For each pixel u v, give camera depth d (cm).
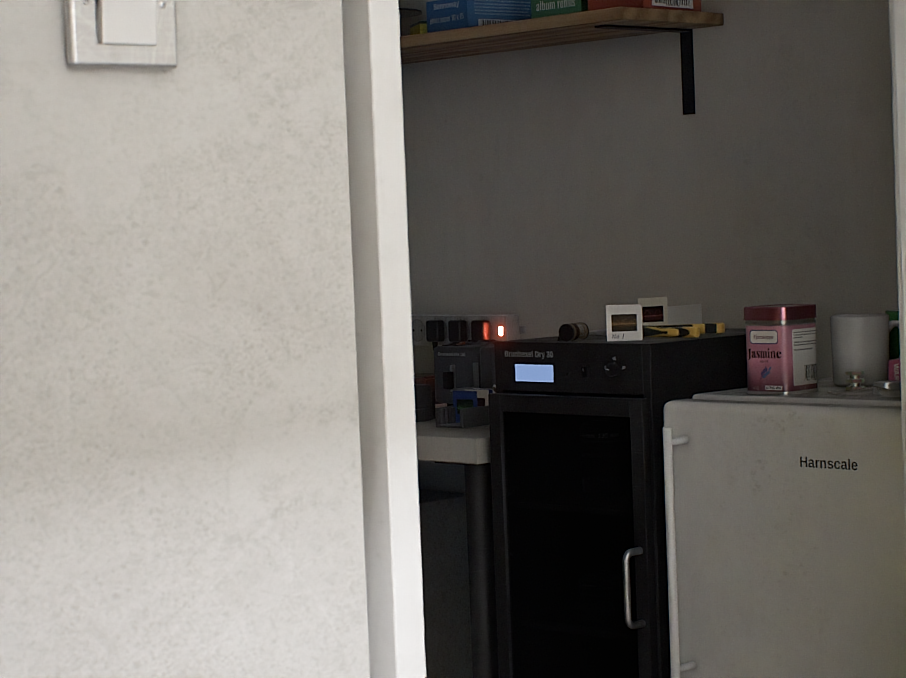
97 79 145.9
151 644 149.4
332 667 160.6
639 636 299.1
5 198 141.1
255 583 155.6
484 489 325.3
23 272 142.1
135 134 148.1
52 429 143.8
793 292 351.0
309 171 158.6
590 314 383.4
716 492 286.0
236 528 154.4
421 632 166.7
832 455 272.1
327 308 159.9
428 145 410.4
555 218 387.9
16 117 141.6
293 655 158.1
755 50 353.3
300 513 158.4
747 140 355.7
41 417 143.2
